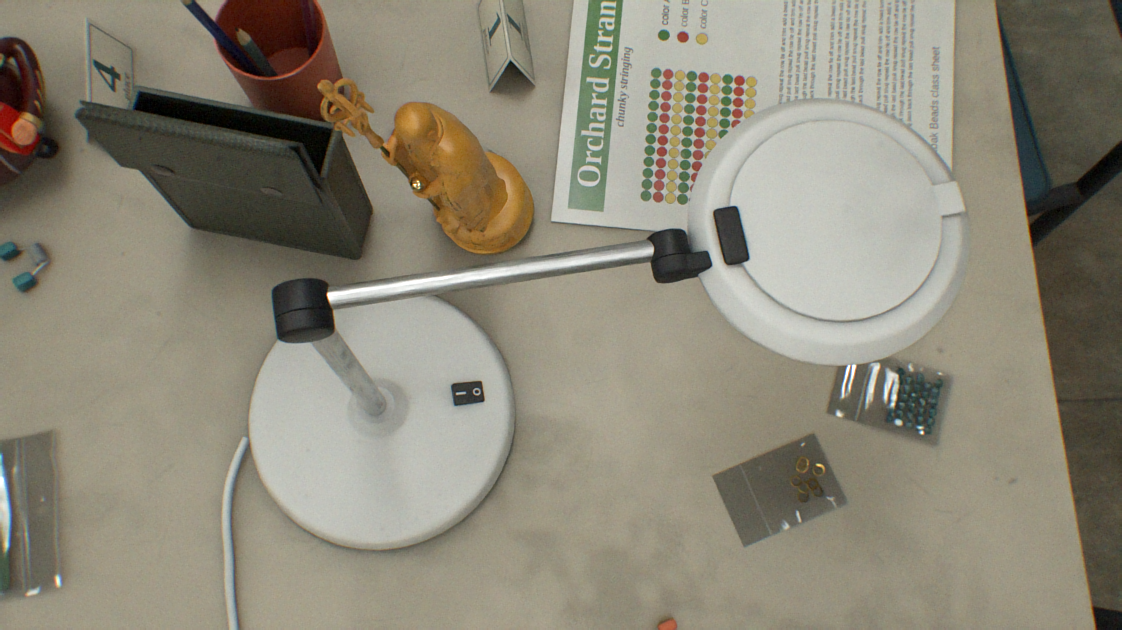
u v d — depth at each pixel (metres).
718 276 0.574
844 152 0.587
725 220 0.573
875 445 0.823
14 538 0.796
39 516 0.800
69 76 0.886
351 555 0.797
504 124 0.882
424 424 0.795
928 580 0.800
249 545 0.797
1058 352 1.608
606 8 0.907
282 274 0.848
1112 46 1.731
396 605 0.789
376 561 0.796
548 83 0.892
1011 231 0.867
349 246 0.820
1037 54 1.726
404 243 0.856
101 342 0.832
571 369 0.833
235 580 0.791
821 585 0.797
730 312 0.575
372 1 0.907
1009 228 0.868
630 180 0.870
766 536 0.805
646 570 0.798
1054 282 1.635
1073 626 0.794
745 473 0.816
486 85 0.891
